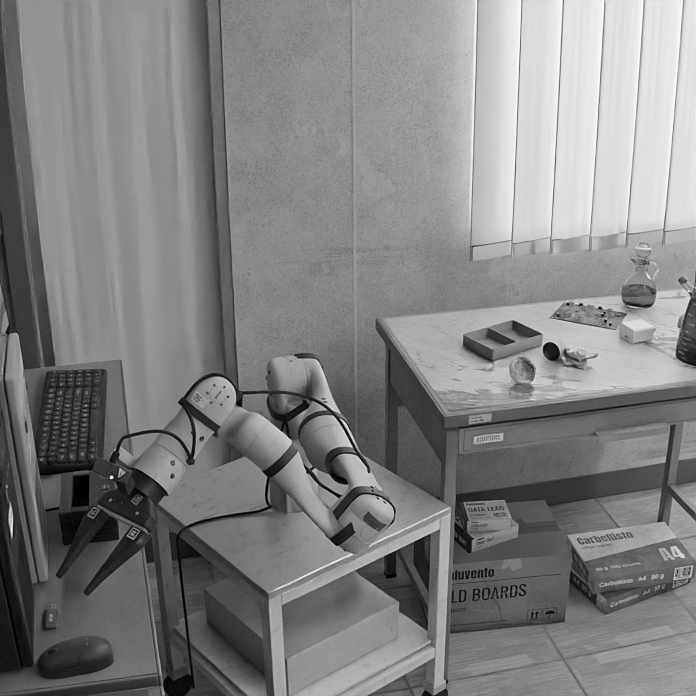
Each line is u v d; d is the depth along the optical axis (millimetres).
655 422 2386
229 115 2570
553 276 2970
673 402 2376
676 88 2742
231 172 2628
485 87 2619
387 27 2578
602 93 2696
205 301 2793
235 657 2309
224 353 2840
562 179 2769
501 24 2569
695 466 3367
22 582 1479
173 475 1692
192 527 2157
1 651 1450
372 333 2901
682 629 2716
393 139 2698
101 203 2621
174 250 2717
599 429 2353
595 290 3022
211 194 2684
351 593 2360
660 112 2769
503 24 2572
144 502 1663
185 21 2496
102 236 2655
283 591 1983
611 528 3160
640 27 2675
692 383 2345
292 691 2197
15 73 2410
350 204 2739
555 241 2832
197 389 1729
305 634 2229
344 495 1791
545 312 2723
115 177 2604
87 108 2520
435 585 2297
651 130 2779
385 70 2620
